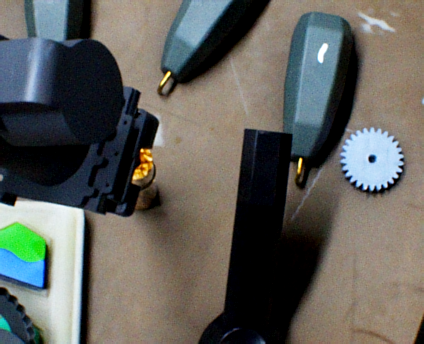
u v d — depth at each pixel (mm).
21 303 1081
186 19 1101
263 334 1053
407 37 1148
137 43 1141
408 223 1112
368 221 1112
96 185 783
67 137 681
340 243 1107
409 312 1096
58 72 666
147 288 1096
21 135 696
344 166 1111
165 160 1120
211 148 1123
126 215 794
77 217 1088
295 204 1114
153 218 1109
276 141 1004
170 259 1102
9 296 1053
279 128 1128
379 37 1147
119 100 709
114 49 1140
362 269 1103
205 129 1126
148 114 796
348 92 1136
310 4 1152
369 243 1108
